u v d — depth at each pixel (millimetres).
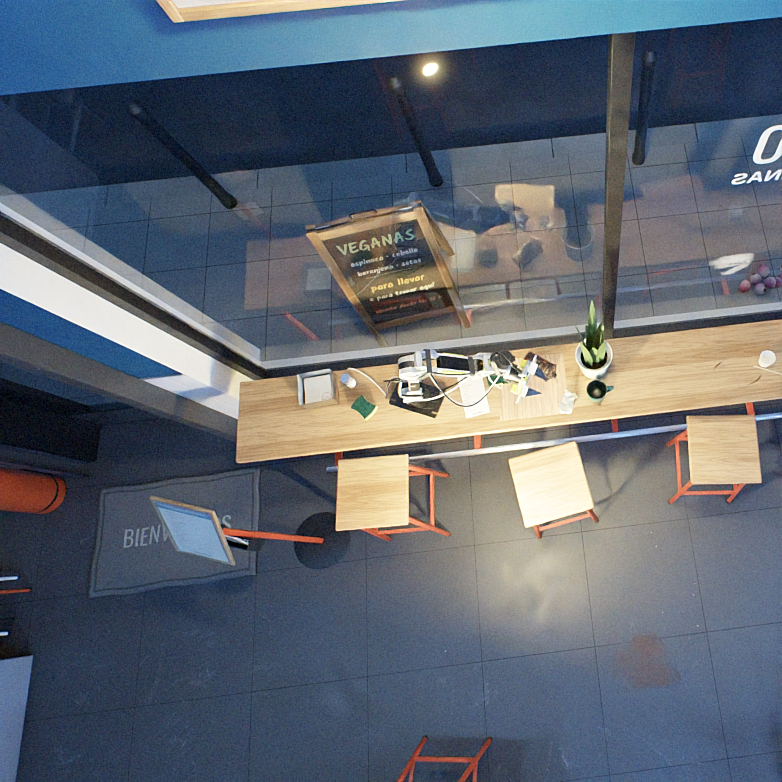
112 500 3438
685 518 3400
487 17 1060
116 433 3563
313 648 3210
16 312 1822
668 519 3399
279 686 3156
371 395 2542
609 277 2366
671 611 3255
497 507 3424
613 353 2592
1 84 1070
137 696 3146
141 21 990
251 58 1081
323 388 2520
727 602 3267
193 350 2519
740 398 2530
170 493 3450
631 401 2528
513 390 2311
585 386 2549
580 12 1073
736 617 3245
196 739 3085
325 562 3325
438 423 2505
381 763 3049
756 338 2609
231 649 3211
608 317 2748
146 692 3151
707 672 3166
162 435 3558
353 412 2521
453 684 3155
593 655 3193
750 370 2566
